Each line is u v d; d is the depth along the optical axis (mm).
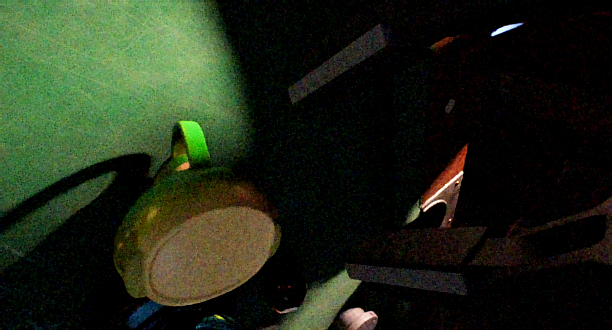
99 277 237
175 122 213
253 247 190
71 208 199
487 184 2966
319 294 492
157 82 194
